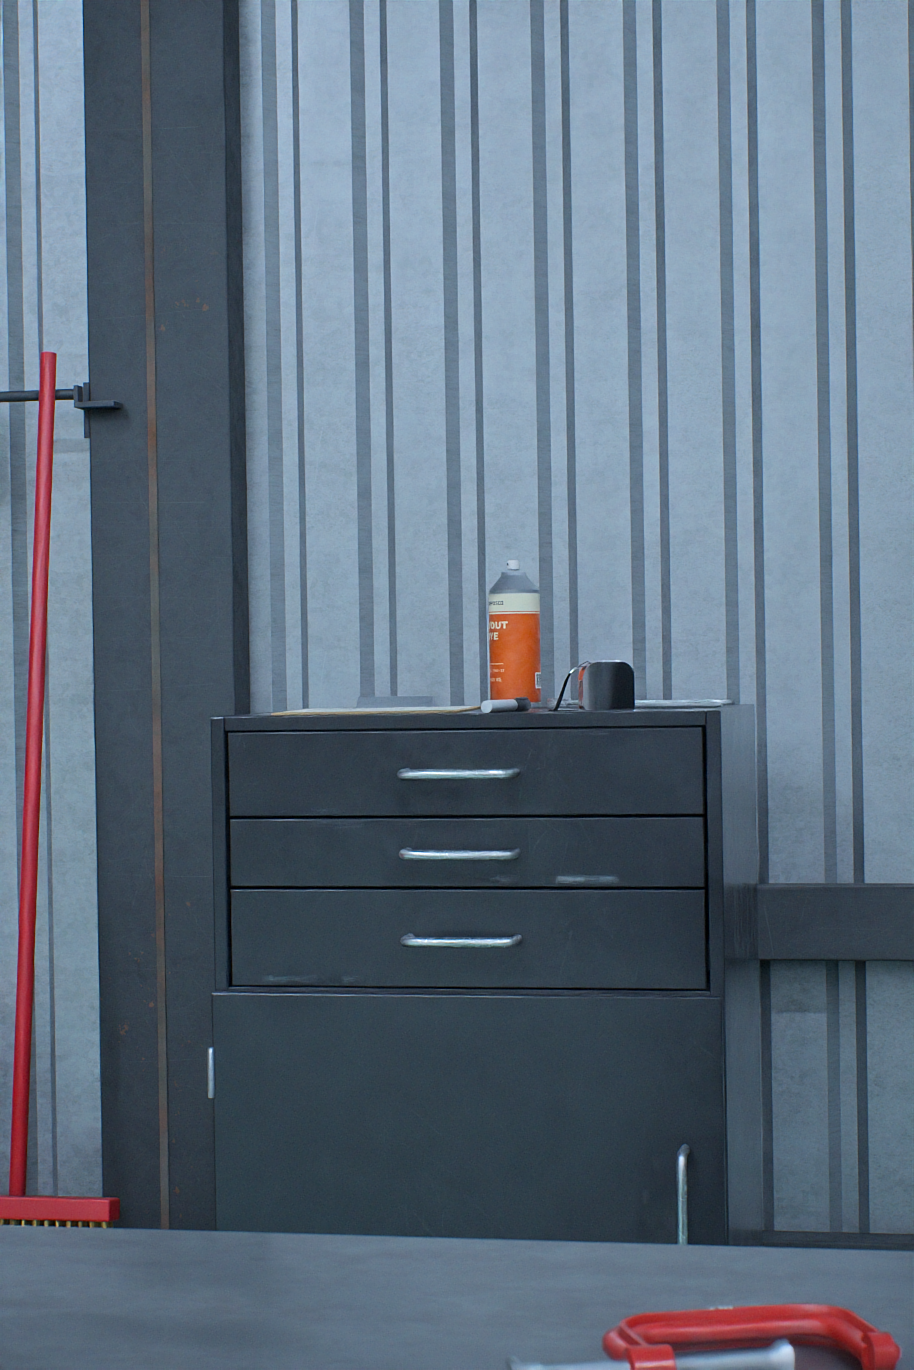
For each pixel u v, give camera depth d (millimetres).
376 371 3741
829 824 3606
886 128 3571
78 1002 3817
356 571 3727
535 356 3672
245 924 3162
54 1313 1326
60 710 3818
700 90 3622
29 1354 1247
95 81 3712
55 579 3818
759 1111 3457
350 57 3722
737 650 3639
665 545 3648
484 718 3101
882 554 3578
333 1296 1352
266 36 3754
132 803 3712
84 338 3805
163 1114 3705
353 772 3133
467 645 3718
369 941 3132
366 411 3739
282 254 3768
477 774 3056
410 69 3704
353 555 3728
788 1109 3611
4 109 3827
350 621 3729
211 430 3683
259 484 3754
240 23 3753
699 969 3052
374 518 3744
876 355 3577
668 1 3629
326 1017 3122
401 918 3123
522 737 3092
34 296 3844
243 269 3756
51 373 3680
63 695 3817
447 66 3705
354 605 3728
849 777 3612
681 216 3629
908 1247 3514
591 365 3656
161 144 3693
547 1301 1334
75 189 3806
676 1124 3039
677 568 3635
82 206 3804
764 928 3548
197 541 3689
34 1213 3498
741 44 3632
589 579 3660
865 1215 3600
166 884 3703
